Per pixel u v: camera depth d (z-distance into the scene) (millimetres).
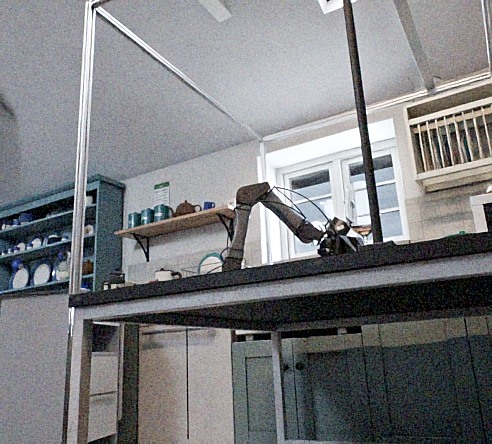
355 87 915
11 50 3013
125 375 2560
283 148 3072
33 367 2018
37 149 3705
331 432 1931
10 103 3375
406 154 2638
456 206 2433
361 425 1869
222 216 3075
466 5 2301
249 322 1784
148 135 3367
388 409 1833
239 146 3260
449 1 2301
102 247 3453
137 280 3463
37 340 2048
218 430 2197
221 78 2884
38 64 3059
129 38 1509
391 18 2415
